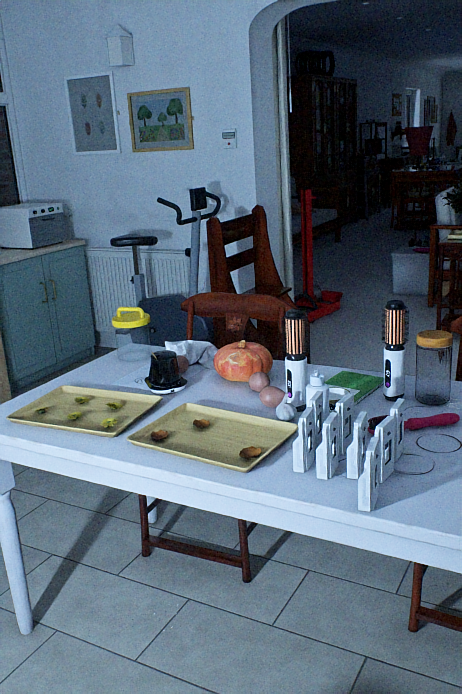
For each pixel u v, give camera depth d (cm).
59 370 449.7
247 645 197.7
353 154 1019.8
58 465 176.4
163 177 427.7
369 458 127.2
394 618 204.8
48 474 308.1
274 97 416.2
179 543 236.3
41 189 480.1
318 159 919.4
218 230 350.8
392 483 141.0
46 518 271.8
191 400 192.2
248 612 211.3
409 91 1452.2
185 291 433.7
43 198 481.7
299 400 178.1
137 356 234.4
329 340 477.7
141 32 404.6
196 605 215.9
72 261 444.9
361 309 553.6
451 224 525.9
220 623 207.3
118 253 451.5
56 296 435.0
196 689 183.1
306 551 240.1
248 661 191.7
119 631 206.5
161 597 220.7
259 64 387.9
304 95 864.3
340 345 465.2
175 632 204.7
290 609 211.4
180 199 426.4
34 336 421.4
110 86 424.3
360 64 1119.6
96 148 445.5
